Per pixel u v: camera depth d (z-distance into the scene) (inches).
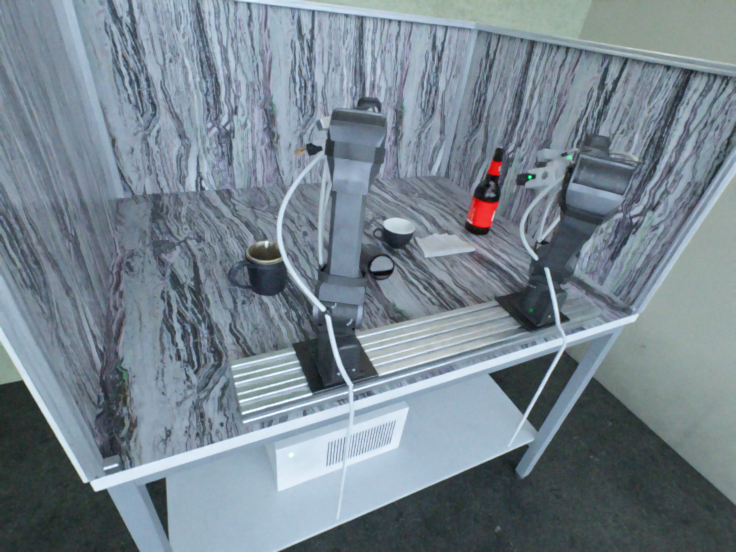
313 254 44.33
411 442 54.40
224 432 25.74
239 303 36.21
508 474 61.83
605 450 67.37
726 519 59.99
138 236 43.20
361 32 51.32
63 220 26.00
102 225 37.93
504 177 56.82
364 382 28.92
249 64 48.06
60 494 52.22
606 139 34.92
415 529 53.76
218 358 30.70
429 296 40.44
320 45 50.16
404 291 40.65
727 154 33.64
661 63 36.31
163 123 47.74
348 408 29.12
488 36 55.37
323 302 25.82
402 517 54.83
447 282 42.87
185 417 26.28
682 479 64.60
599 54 41.96
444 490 58.61
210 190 54.48
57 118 28.90
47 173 24.47
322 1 52.92
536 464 63.77
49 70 29.09
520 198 54.75
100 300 32.07
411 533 53.29
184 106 47.67
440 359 31.50
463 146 63.74
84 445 20.72
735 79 32.47
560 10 68.33
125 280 36.95
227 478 47.56
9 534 48.02
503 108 54.96
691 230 36.25
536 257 33.14
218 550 41.45
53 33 32.24
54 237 23.66
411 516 55.08
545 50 47.65
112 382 27.80
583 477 62.85
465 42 58.00
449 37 56.58
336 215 23.02
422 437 55.23
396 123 60.71
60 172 27.24
